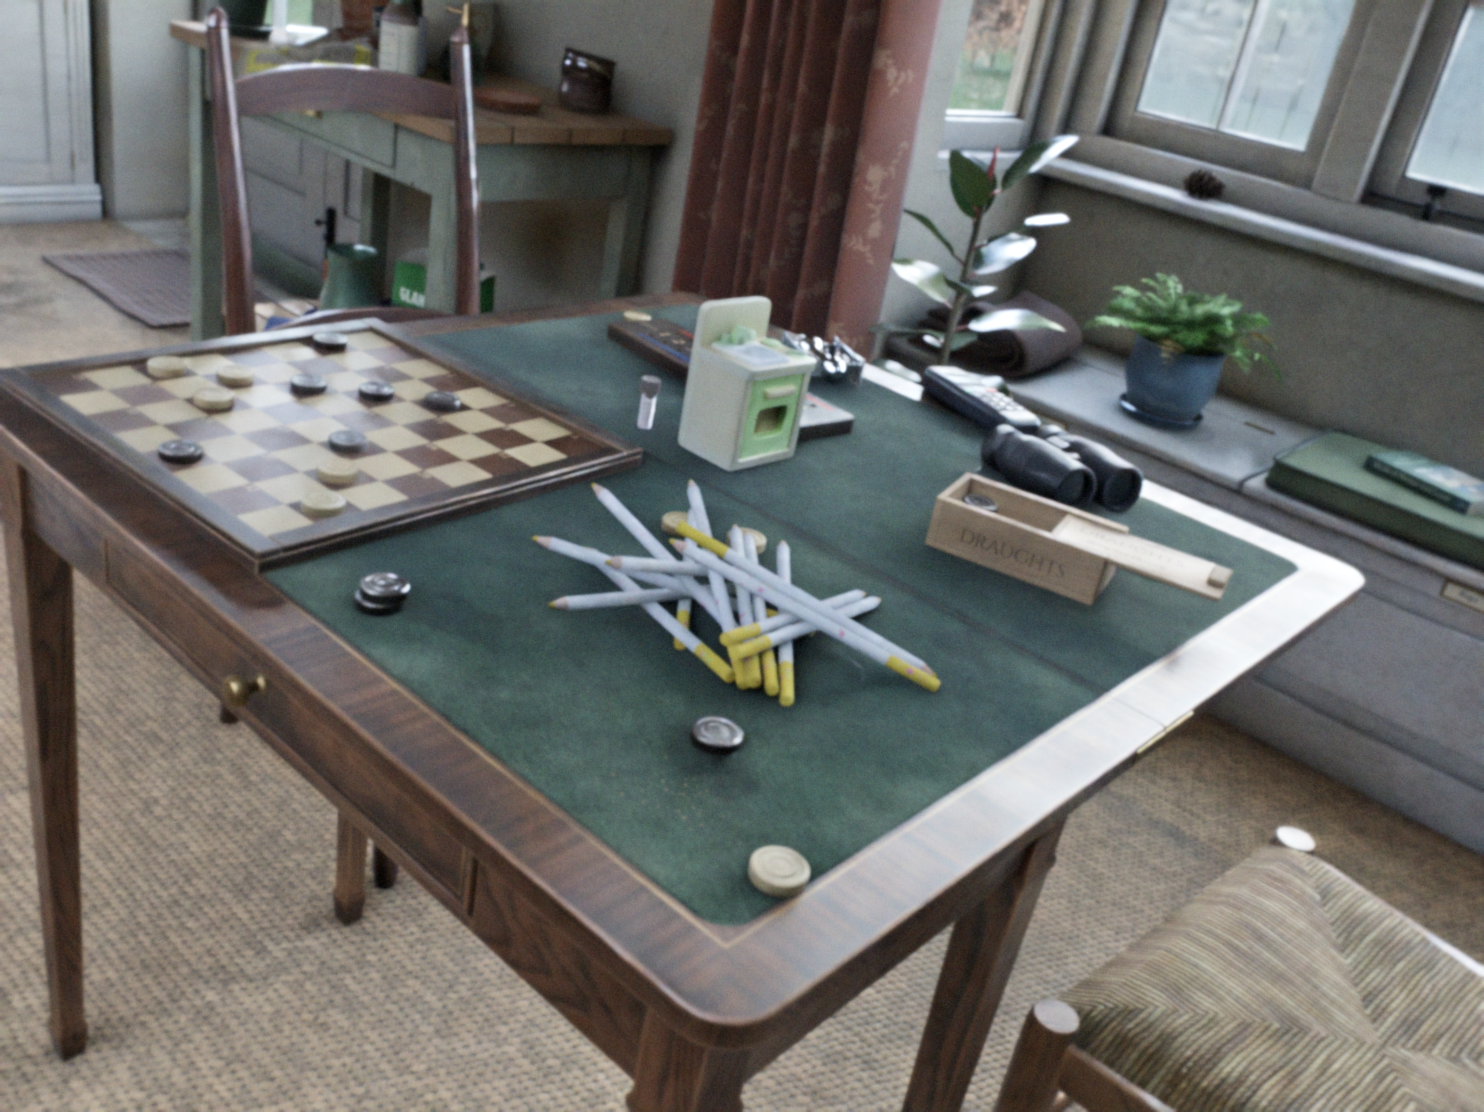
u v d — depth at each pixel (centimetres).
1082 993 103.5
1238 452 237.6
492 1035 146.4
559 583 90.2
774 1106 144.2
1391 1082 99.9
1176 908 187.5
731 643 79.4
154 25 387.8
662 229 251.7
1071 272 289.0
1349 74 249.4
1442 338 242.8
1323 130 254.6
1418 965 111.8
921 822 72.7
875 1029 156.9
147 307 336.5
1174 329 231.5
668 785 71.7
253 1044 140.0
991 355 254.4
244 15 252.4
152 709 188.7
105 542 96.8
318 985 148.6
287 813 173.6
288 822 172.1
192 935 152.1
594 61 236.9
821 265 215.3
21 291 333.3
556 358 132.5
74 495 90.8
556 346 135.9
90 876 157.7
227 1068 136.8
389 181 298.4
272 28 256.5
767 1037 58.8
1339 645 222.1
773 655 86.3
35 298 330.5
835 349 145.5
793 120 207.2
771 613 88.7
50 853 122.1
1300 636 105.6
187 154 410.8
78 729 181.9
